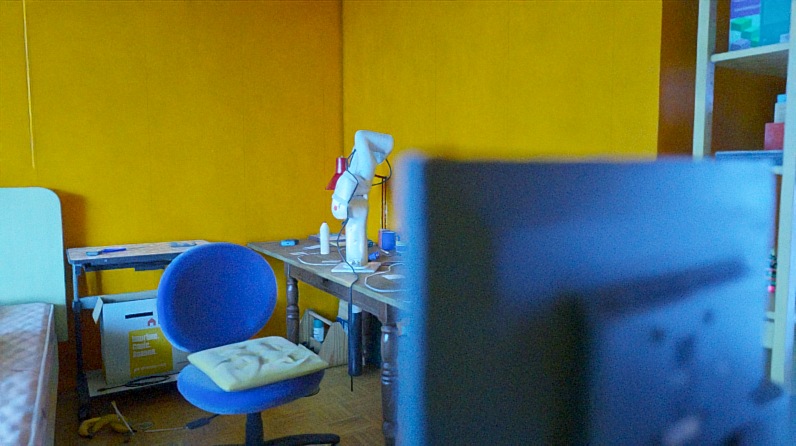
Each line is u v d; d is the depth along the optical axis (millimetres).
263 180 3485
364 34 3449
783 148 1775
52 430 2034
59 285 2847
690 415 565
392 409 2185
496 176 434
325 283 2655
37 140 2847
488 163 433
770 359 2298
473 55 2593
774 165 1672
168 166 3186
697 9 1905
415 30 2981
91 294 3025
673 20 1838
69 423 2614
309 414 2703
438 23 2807
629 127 1921
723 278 614
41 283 2807
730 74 2042
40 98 2841
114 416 2515
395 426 2198
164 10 3118
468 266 411
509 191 437
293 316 3103
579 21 2077
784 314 1617
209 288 2171
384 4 3234
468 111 2642
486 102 2533
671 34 1838
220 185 3348
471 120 2627
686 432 562
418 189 395
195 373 1973
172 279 2043
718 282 602
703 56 1778
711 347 586
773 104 2222
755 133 2165
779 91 2241
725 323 603
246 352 2034
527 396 449
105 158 3015
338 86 3710
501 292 422
